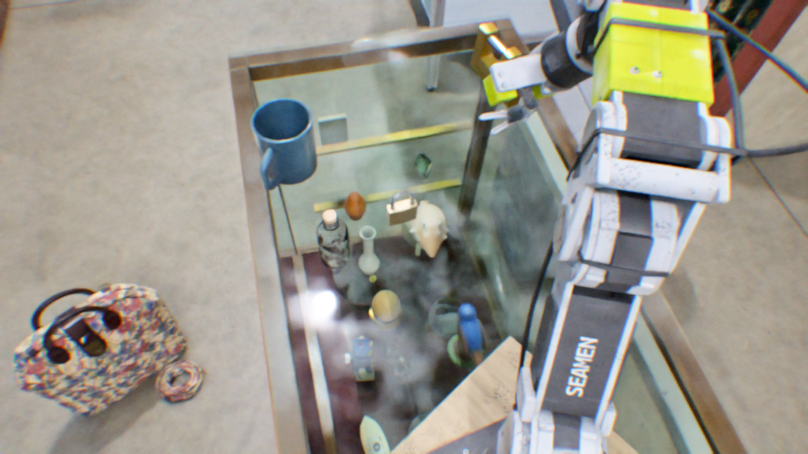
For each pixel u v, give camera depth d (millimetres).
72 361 1292
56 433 1518
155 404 1567
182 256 1822
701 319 1754
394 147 2096
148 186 1968
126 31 2403
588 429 451
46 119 2122
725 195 326
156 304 1410
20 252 1813
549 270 1750
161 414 1553
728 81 355
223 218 1905
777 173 2081
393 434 1239
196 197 1949
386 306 1080
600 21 428
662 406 668
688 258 1872
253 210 784
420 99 2235
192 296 1747
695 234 1925
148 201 1934
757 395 1629
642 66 364
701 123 347
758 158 2118
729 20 1774
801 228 1954
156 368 1571
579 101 1264
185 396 1564
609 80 361
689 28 372
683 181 329
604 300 412
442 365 1327
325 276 1445
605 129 339
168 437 1521
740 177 2066
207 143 2081
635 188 336
